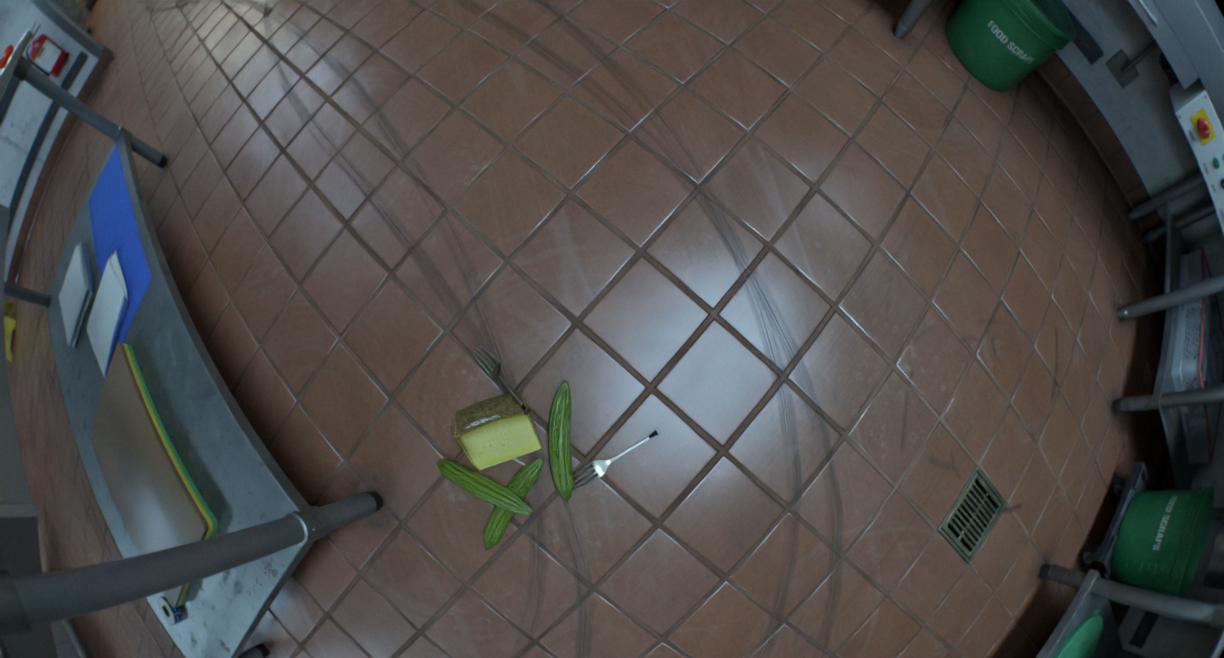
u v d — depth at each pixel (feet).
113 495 1.778
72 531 2.690
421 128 2.993
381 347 2.812
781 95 2.935
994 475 2.546
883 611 2.472
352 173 2.976
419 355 2.797
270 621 2.584
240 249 2.957
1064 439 2.525
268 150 3.058
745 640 2.504
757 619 2.520
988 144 2.857
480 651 2.551
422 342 2.806
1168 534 1.164
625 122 2.939
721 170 2.878
